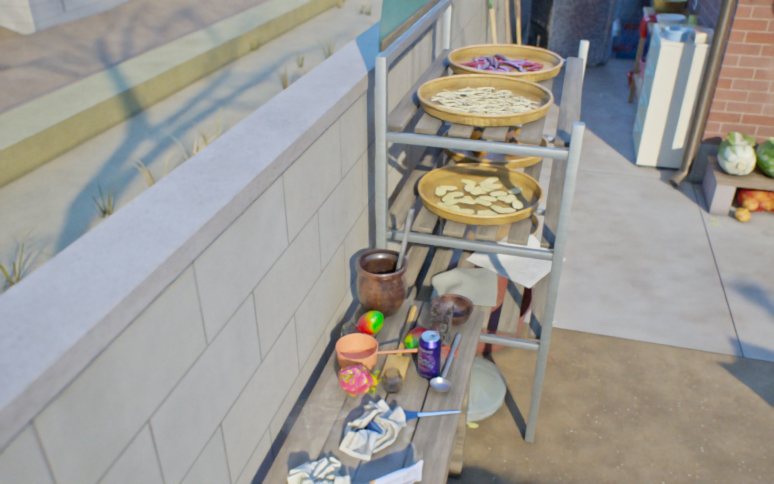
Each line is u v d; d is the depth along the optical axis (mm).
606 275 3258
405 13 1988
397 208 2154
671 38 4022
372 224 2276
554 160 2503
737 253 3443
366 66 1996
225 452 1370
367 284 1858
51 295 940
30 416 791
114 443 986
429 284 2385
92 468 942
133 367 1006
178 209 1173
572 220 3758
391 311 1905
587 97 5726
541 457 2271
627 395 2533
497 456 2273
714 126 4010
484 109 1967
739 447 2308
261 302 1443
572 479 2189
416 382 1699
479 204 2169
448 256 2555
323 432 1550
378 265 1963
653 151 4339
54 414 849
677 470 2220
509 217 2039
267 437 1590
